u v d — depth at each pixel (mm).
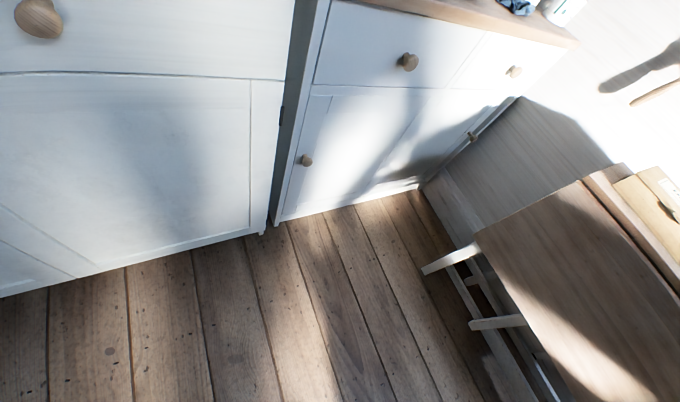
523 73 782
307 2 390
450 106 815
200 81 354
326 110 563
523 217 699
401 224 1259
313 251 1024
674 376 495
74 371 641
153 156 440
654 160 687
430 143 999
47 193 416
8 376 588
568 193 601
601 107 760
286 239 1011
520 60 712
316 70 461
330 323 909
